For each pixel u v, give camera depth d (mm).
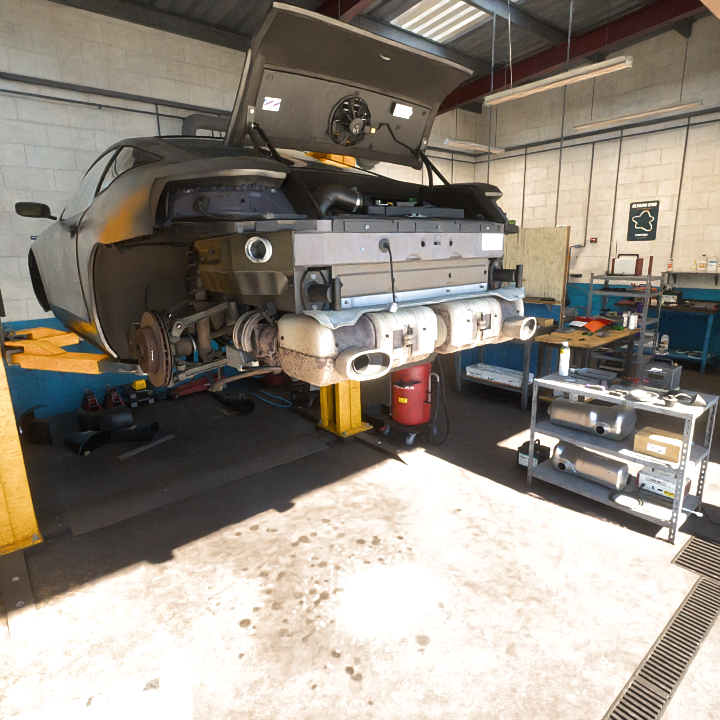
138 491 3602
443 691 1974
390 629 2298
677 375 3076
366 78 1822
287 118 1757
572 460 3462
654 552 2823
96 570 2770
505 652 2155
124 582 2664
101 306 2214
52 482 3843
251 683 2029
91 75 5113
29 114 4829
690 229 6871
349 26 1566
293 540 3014
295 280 1427
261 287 1478
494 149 8158
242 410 5394
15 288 4990
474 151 9382
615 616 2348
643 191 7251
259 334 1687
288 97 1708
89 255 1980
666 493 3161
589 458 3364
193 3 5280
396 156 2172
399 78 1880
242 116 1645
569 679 2016
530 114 8408
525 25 5949
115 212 1667
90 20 5028
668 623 2299
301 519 3245
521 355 5852
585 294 8190
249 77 1582
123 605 2491
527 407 5357
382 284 1630
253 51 1530
